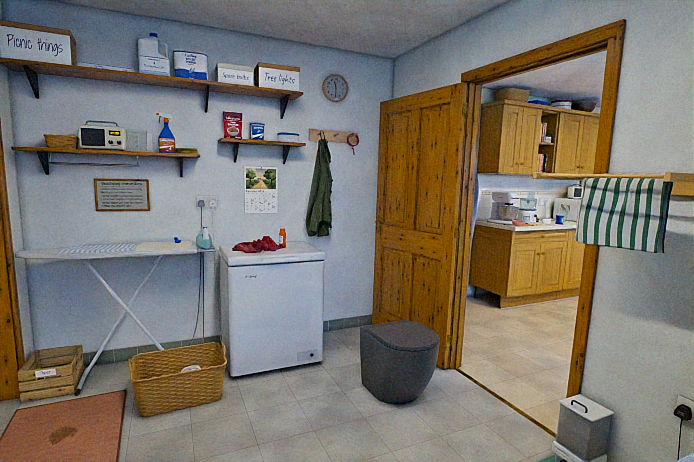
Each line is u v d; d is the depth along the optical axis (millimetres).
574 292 4663
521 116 4162
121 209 2665
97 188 2591
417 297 2994
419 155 2897
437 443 2020
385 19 2524
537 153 4340
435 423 2188
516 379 2699
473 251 4528
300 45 3013
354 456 1911
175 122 2732
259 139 2881
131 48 2559
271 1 2304
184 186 2818
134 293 2783
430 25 2602
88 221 2602
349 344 3206
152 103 2657
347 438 2043
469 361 2955
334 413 2258
